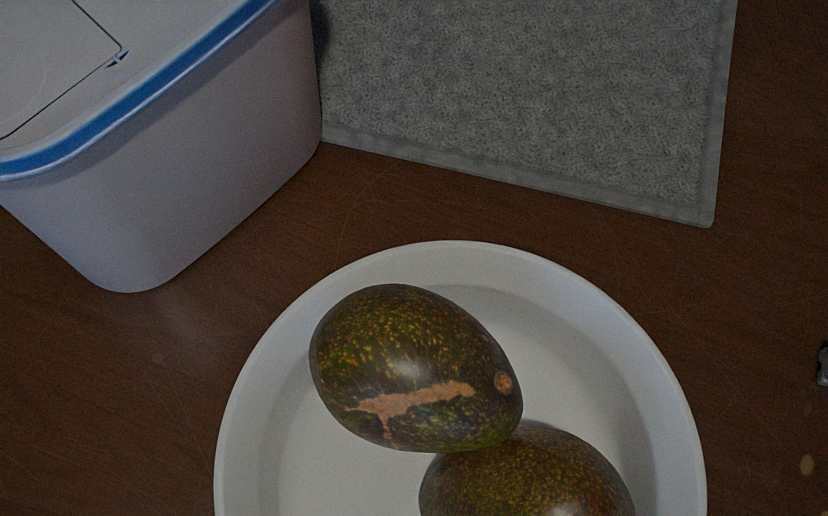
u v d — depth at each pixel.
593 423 0.417
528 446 0.349
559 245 0.468
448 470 0.367
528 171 0.483
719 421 0.429
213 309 0.449
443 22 0.525
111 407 0.426
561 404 0.423
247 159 0.417
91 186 0.335
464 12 0.529
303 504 0.401
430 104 0.500
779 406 0.433
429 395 0.333
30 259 0.459
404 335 0.338
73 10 0.319
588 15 0.530
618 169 0.484
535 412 0.422
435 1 0.532
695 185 0.481
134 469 0.414
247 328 0.445
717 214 0.478
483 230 0.471
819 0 0.544
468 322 0.351
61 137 0.293
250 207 0.461
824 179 0.489
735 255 0.468
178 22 0.317
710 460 0.421
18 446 0.417
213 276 0.457
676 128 0.497
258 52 0.356
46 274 0.455
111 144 0.322
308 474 0.407
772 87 0.515
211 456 0.417
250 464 0.359
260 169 0.437
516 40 0.521
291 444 0.407
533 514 0.331
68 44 0.313
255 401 0.366
